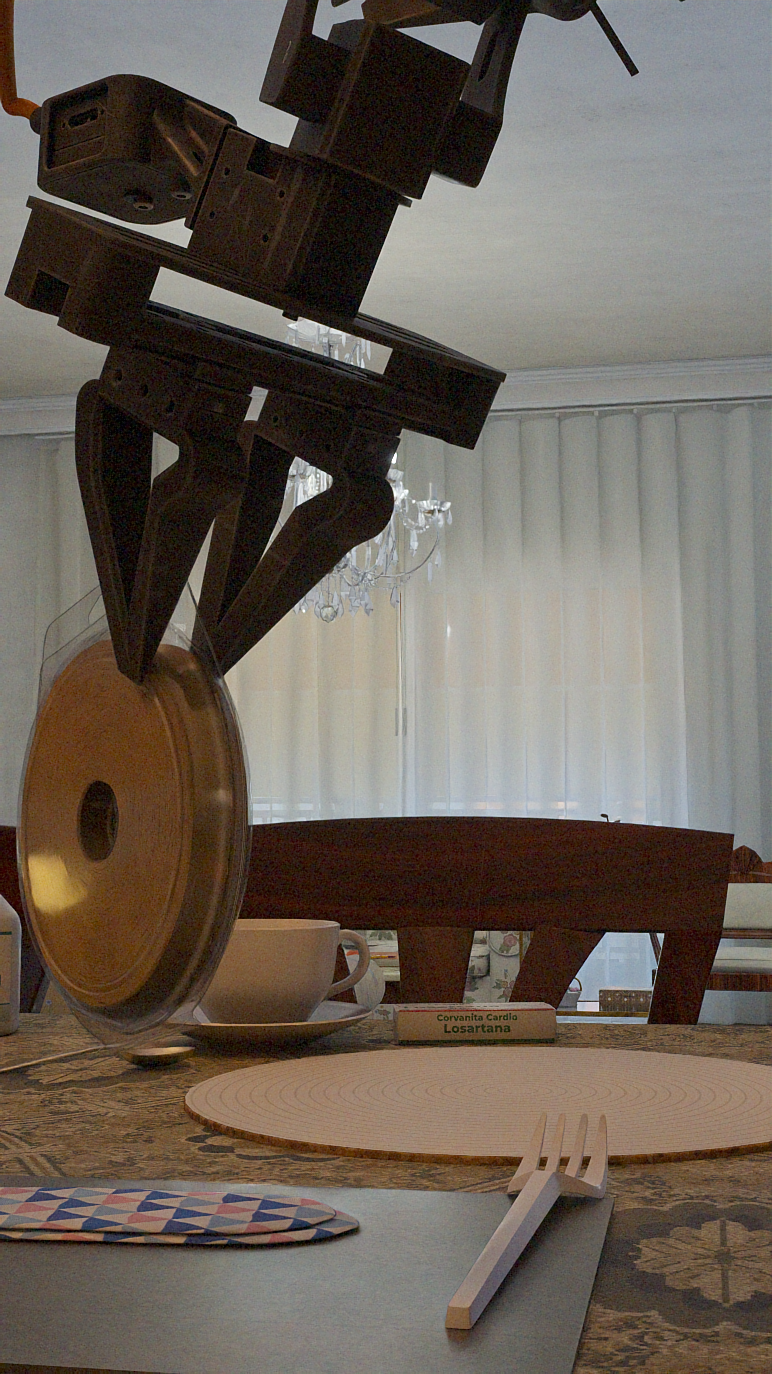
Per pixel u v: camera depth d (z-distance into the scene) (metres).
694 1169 0.670
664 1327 0.459
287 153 0.423
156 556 0.432
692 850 1.359
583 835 1.391
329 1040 1.076
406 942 1.392
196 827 0.438
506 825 1.410
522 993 1.352
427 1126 0.747
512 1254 0.506
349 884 1.414
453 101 0.404
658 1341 0.447
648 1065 0.933
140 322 0.394
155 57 4.526
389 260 6.157
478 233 5.881
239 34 4.396
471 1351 0.430
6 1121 0.786
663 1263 0.526
